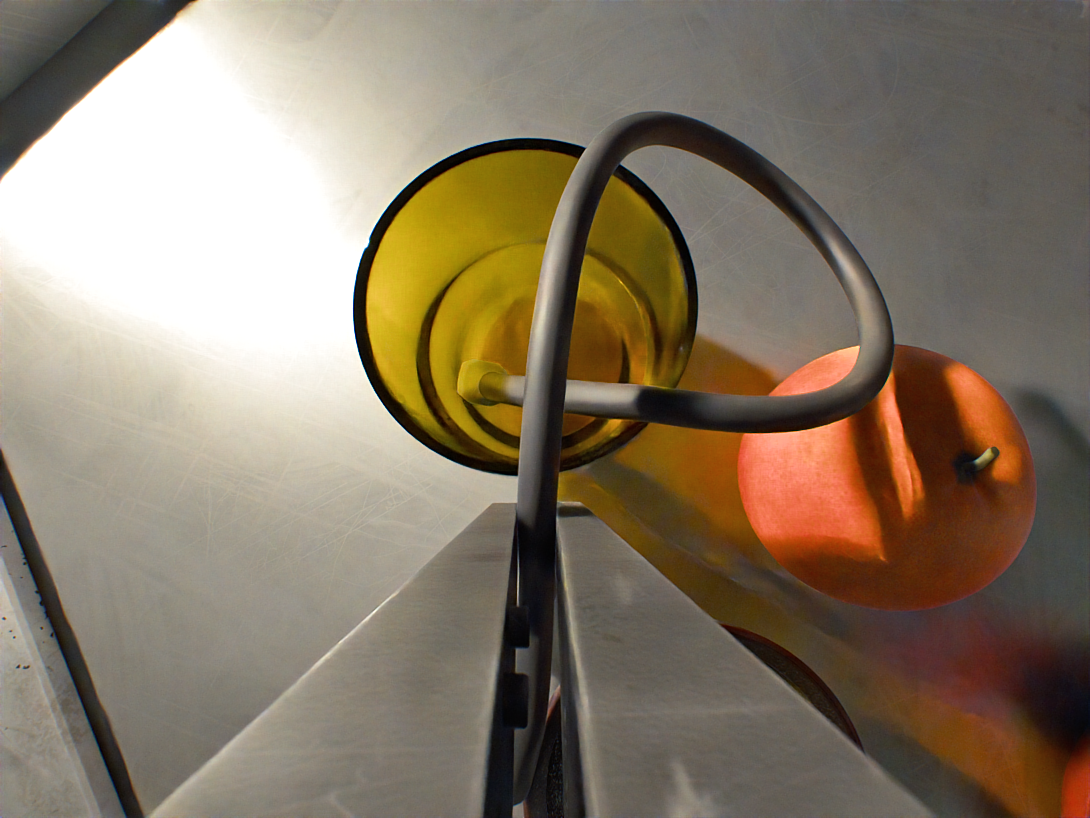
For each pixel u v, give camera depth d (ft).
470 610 0.234
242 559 0.688
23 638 0.647
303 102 0.751
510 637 0.273
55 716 0.637
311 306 0.720
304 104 0.750
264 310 0.721
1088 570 0.655
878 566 0.473
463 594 0.249
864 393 0.413
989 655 0.648
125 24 0.772
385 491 0.691
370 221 0.730
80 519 0.700
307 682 0.184
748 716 0.166
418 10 0.760
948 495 0.461
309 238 0.730
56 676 0.655
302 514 0.692
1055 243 0.697
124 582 0.690
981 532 0.461
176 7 0.772
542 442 0.347
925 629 0.654
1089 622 0.649
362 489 0.693
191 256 0.733
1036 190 0.705
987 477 0.465
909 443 0.464
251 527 0.692
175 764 0.665
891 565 0.469
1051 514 0.663
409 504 0.689
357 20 0.761
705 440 0.685
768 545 0.558
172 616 0.684
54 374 0.721
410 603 0.240
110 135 0.755
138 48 0.768
